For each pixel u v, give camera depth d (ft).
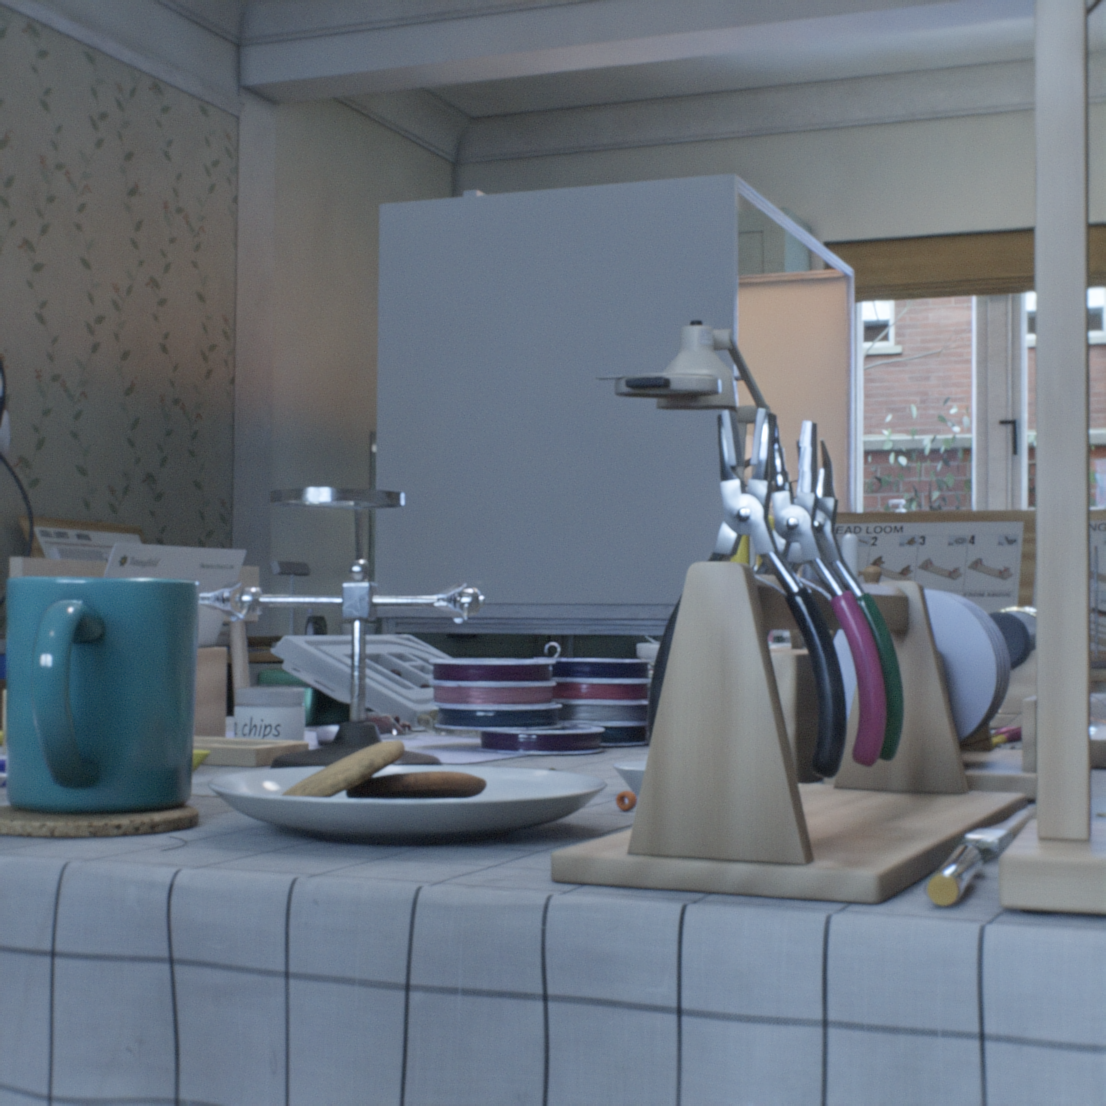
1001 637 3.186
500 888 1.944
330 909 1.959
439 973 1.896
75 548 13.329
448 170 21.553
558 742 3.841
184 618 2.512
